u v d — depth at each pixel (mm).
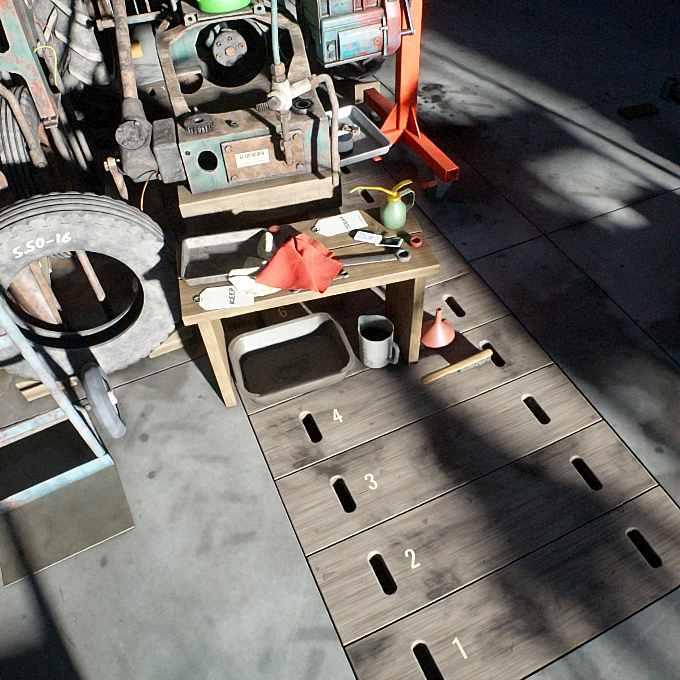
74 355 1877
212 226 1874
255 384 1943
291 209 1901
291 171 1829
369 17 2063
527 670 1359
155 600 1503
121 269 2349
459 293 2180
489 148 2801
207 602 1496
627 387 1872
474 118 2989
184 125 1716
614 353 1965
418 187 2617
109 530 1628
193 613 1479
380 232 1712
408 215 1758
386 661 1389
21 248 1517
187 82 2326
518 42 3574
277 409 1880
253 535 1610
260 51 2352
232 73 2431
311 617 1463
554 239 2354
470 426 1808
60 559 1576
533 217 2449
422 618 1450
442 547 1566
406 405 1869
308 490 1693
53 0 2317
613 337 2010
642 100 3063
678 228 2371
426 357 1991
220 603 1494
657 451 1718
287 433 1821
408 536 1591
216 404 1901
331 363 1987
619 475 1676
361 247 1672
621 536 1559
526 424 1803
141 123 1690
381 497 1669
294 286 1566
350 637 1429
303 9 2120
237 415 1870
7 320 1251
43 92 2001
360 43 2102
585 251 2300
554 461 1716
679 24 3714
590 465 1702
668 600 1442
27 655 1420
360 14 2043
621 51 3458
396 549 1569
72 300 2245
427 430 1806
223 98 3246
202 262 1654
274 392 1814
